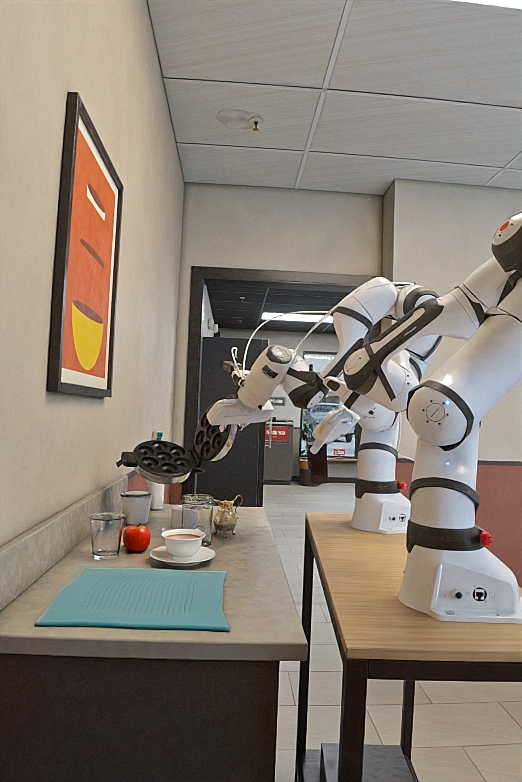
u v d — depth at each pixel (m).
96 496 1.458
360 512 1.500
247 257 3.533
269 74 2.339
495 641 0.749
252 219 3.544
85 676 0.779
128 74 1.690
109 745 0.777
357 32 2.043
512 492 3.312
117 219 1.592
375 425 1.433
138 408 2.186
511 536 3.302
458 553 0.861
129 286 1.897
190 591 0.984
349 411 1.312
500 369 0.843
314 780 1.536
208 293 6.926
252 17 1.983
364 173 3.294
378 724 2.092
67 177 1.112
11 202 0.878
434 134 2.785
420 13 1.919
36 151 0.971
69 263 1.169
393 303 1.442
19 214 0.913
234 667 0.793
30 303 0.987
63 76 1.087
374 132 2.800
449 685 2.423
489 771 1.799
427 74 2.283
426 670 0.718
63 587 0.967
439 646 0.729
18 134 0.886
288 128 2.799
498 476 3.310
